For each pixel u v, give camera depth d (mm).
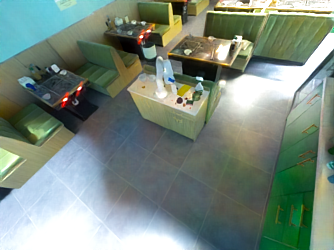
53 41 2824
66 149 2607
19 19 2353
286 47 2854
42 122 2495
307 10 2813
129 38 3327
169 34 4218
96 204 1988
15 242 1863
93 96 3385
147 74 2173
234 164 2029
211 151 2188
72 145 2639
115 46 4126
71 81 2534
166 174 2086
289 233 1116
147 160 2255
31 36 2548
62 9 2765
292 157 1564
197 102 1701
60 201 2083
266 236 1390
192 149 2252
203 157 2152
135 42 3612
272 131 2231
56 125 2414
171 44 4282
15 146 2019
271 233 1335
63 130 2524
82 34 3214
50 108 3241
